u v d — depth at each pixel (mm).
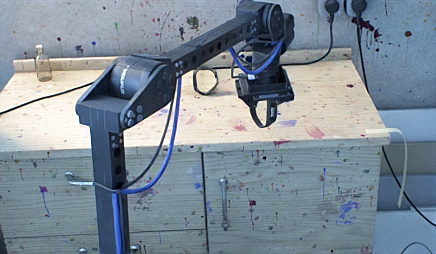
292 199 1516
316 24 1821
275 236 1568
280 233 1564
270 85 1306
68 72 1819
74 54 1850
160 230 1552
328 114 1530
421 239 1993
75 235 1554
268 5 1197
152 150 1429
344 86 1671
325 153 1456
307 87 1674
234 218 1539
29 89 1721
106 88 897
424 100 1945
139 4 1782
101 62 1818
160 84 878
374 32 1836
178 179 1482
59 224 1536
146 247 1576
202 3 1784
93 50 1845
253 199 1514
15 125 1534
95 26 1810
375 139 1427
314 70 1774
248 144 1427
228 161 1462
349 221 1550
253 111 1408
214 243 1575
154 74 868
